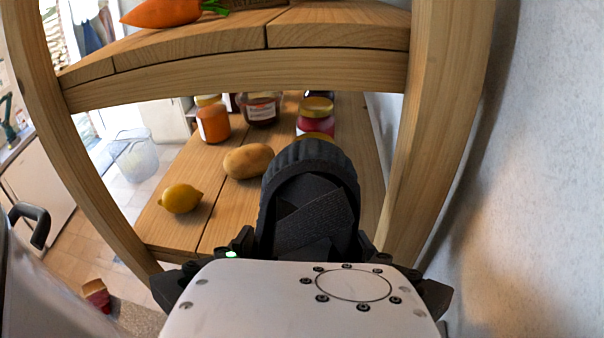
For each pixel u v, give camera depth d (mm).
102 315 235
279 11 227
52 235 1516
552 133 89
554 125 87
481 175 169
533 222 104
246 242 166
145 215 406
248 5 286
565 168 80
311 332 68
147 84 188
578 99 66
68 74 180
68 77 182
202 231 381
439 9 108
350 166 172
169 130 2405
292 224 161
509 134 131
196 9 225
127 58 173
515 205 124
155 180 2156
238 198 432
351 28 153
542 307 81
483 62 121
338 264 124
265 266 117
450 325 184
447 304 113
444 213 237
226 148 546
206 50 170
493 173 152
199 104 503
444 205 238
